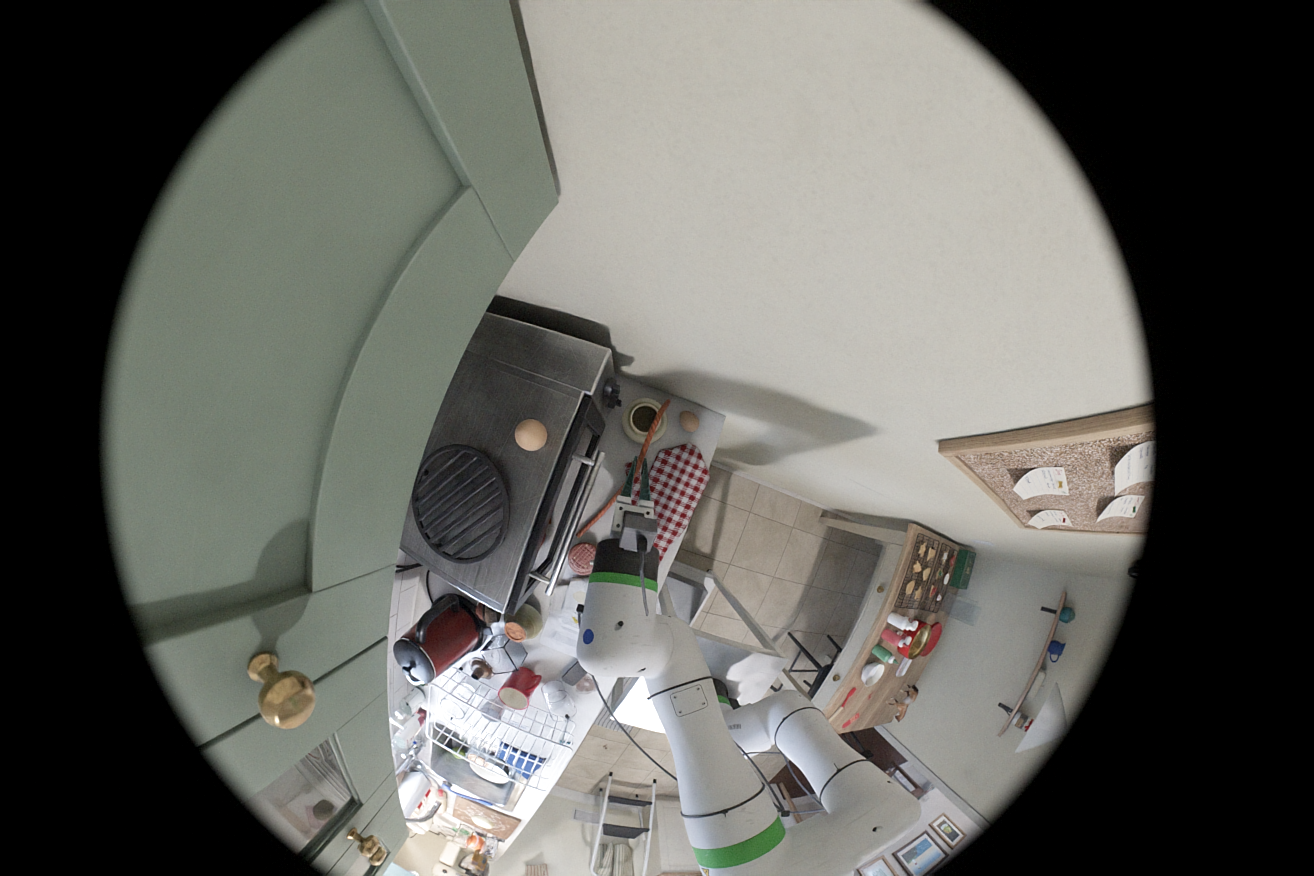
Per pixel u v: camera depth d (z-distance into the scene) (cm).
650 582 34.9
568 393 38.5
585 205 19.8
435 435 38.0
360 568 10.6
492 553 34.4
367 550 11.2
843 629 139.9
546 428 38.0
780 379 37.3
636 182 16.0
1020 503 19.1
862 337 20.9
